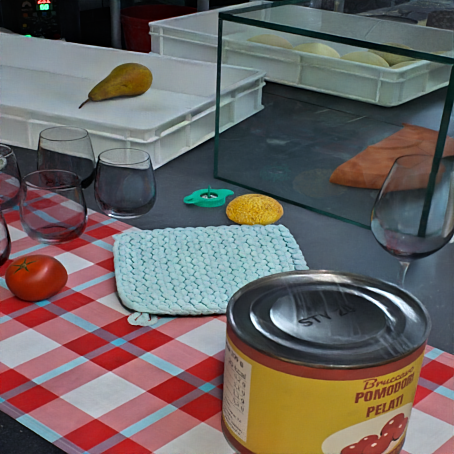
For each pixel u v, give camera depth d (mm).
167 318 935
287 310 708
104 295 976
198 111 1393
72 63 1732
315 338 671
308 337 672
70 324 919
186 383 829
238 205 1149
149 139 1281
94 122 1289
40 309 945
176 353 874
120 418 778
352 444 687
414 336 678
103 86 1563
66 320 926
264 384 667
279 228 1086
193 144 1404
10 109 1359
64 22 3658
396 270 1051
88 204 1204
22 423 768
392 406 681
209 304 920
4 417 777
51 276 933
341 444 684
